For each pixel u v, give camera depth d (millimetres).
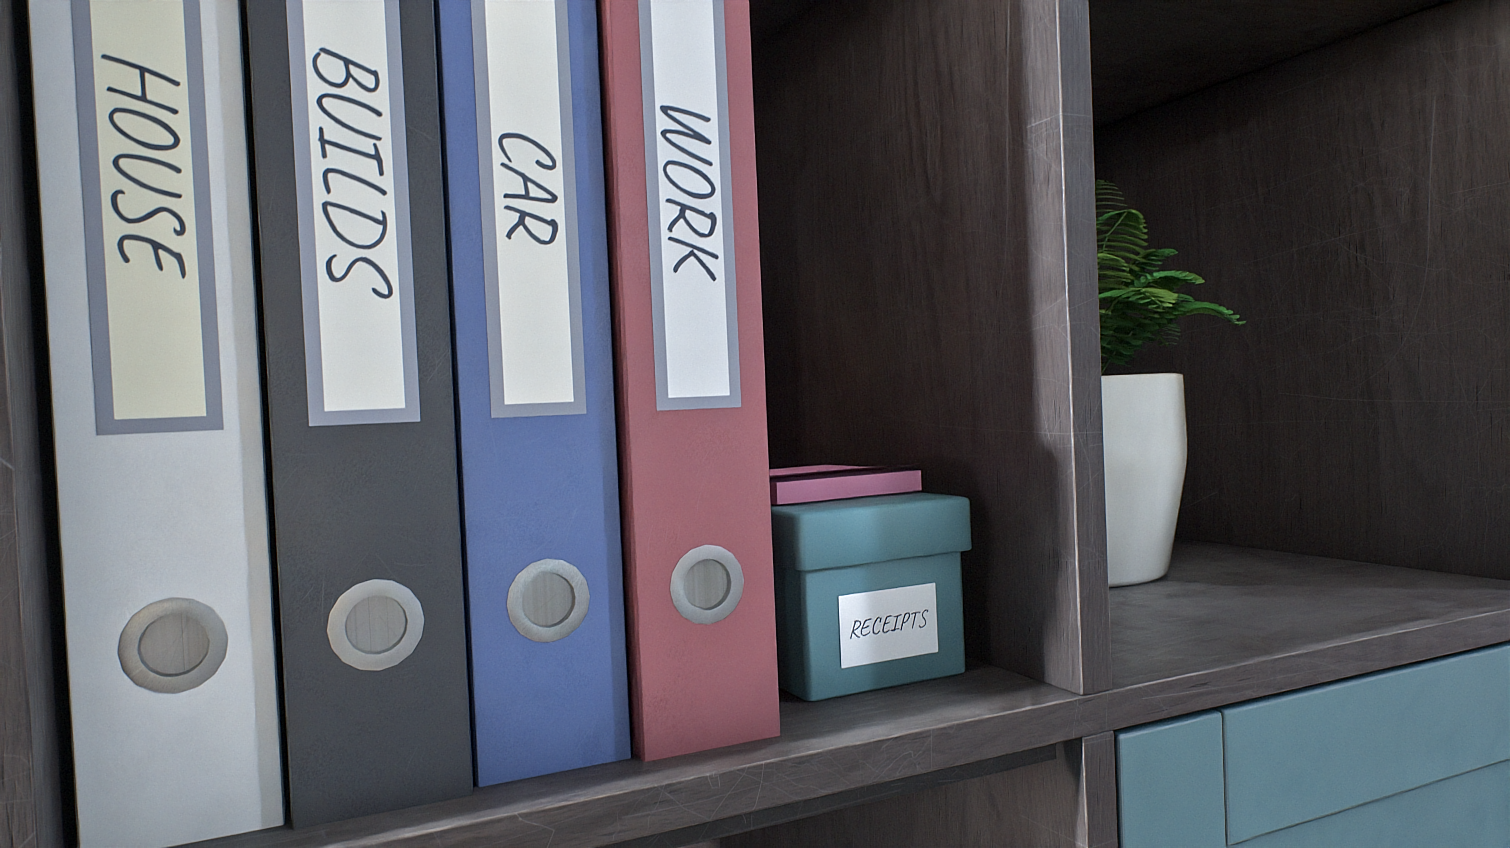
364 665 308
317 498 303
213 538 297
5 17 270
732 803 336
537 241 335
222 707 298
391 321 311
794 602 410
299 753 301
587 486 343
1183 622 515
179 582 293
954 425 464
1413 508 631
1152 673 426
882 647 418
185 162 293
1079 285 397
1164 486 606
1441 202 607
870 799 371
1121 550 602
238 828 300
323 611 304
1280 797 447
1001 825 448
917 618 426
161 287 291
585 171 342
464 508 327
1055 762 414
